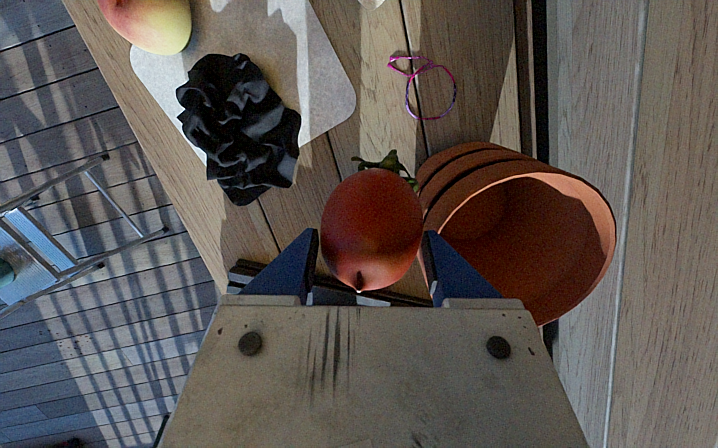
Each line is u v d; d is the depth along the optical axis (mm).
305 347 82
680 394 291
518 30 374
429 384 75
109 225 1425
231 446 65
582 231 241
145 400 1912
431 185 260
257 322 87
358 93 373
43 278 1036
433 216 224
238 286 441
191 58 356
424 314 90
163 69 360
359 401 72
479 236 346
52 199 1374
